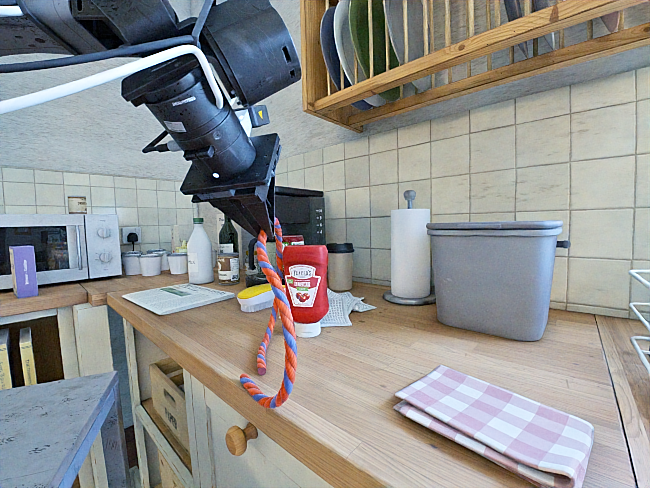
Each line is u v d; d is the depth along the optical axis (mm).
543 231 417
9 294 874
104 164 1415
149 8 198
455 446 245
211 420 525
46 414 369
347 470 235
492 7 659
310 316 496
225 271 963
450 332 506
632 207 521
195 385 543
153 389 882
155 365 886
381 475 219
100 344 880
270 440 382
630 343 428
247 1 218
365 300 737
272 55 220
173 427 779
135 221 1523
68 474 300
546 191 612
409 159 821
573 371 358
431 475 217
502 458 216
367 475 221
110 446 470
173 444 754
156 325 577
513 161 649
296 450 280
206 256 998
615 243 541
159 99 211
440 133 757
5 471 274
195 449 572
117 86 1443
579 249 580
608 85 530
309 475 331
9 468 278
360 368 389
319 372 381
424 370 378
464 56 504
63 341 893
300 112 1119
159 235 1618
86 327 853
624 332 471
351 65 706
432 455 236
